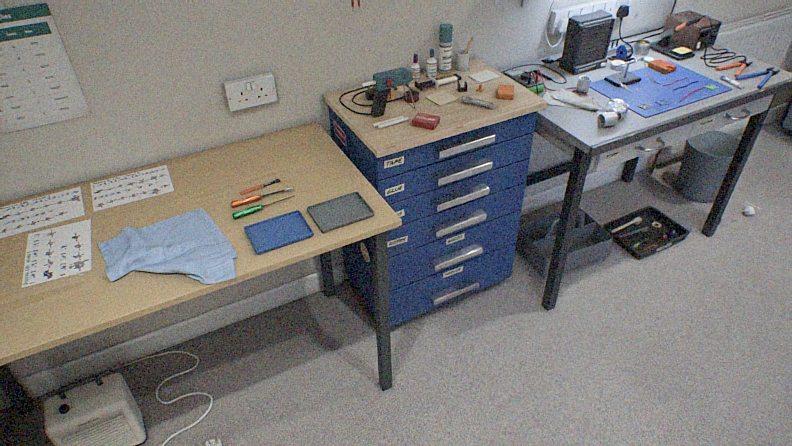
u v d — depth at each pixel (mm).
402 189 1724
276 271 2173
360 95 1826
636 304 2245
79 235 1437
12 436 1837
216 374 2013
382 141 1602
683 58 2169
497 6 1972
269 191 1575
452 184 1818
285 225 1453
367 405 1908
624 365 2019
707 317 2187
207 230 1442
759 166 2989
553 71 2111
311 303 2273
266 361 2054
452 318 2201
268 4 1597
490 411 1884
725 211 2697
